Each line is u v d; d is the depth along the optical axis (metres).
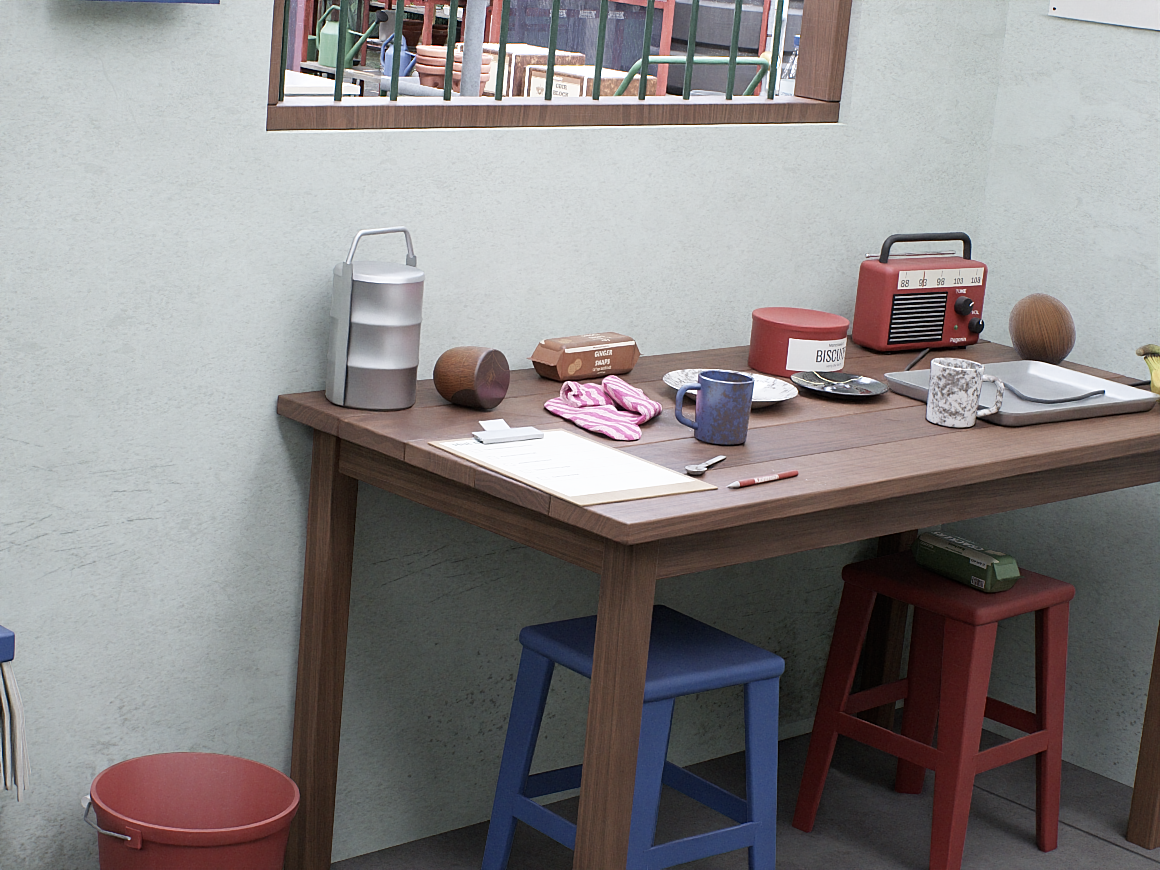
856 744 4.330
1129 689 4.231
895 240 4.000
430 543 3.618
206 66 3.148
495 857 3.439
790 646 4.273
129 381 3.179
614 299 3.767
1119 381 3.980
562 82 7.402
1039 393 3.813
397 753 3.671
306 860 3.485
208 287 3.231
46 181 3.024
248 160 3.228
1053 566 4.324
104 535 3.208
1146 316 4.134
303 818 3.476
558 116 3.623
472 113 3.506
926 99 4.181
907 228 4.227
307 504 3.436
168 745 3.364
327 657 3.423
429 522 3.606
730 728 4.210
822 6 4.025
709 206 3.867
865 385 3.711
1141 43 4.091
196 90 3.146
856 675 4.427
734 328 3.976
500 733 3.816
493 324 3.603
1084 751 4.313
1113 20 4.119
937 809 3.729
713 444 3.290
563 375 3.571
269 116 3.260
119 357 3.159
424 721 3.695
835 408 3.579
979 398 3.537
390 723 3.647
